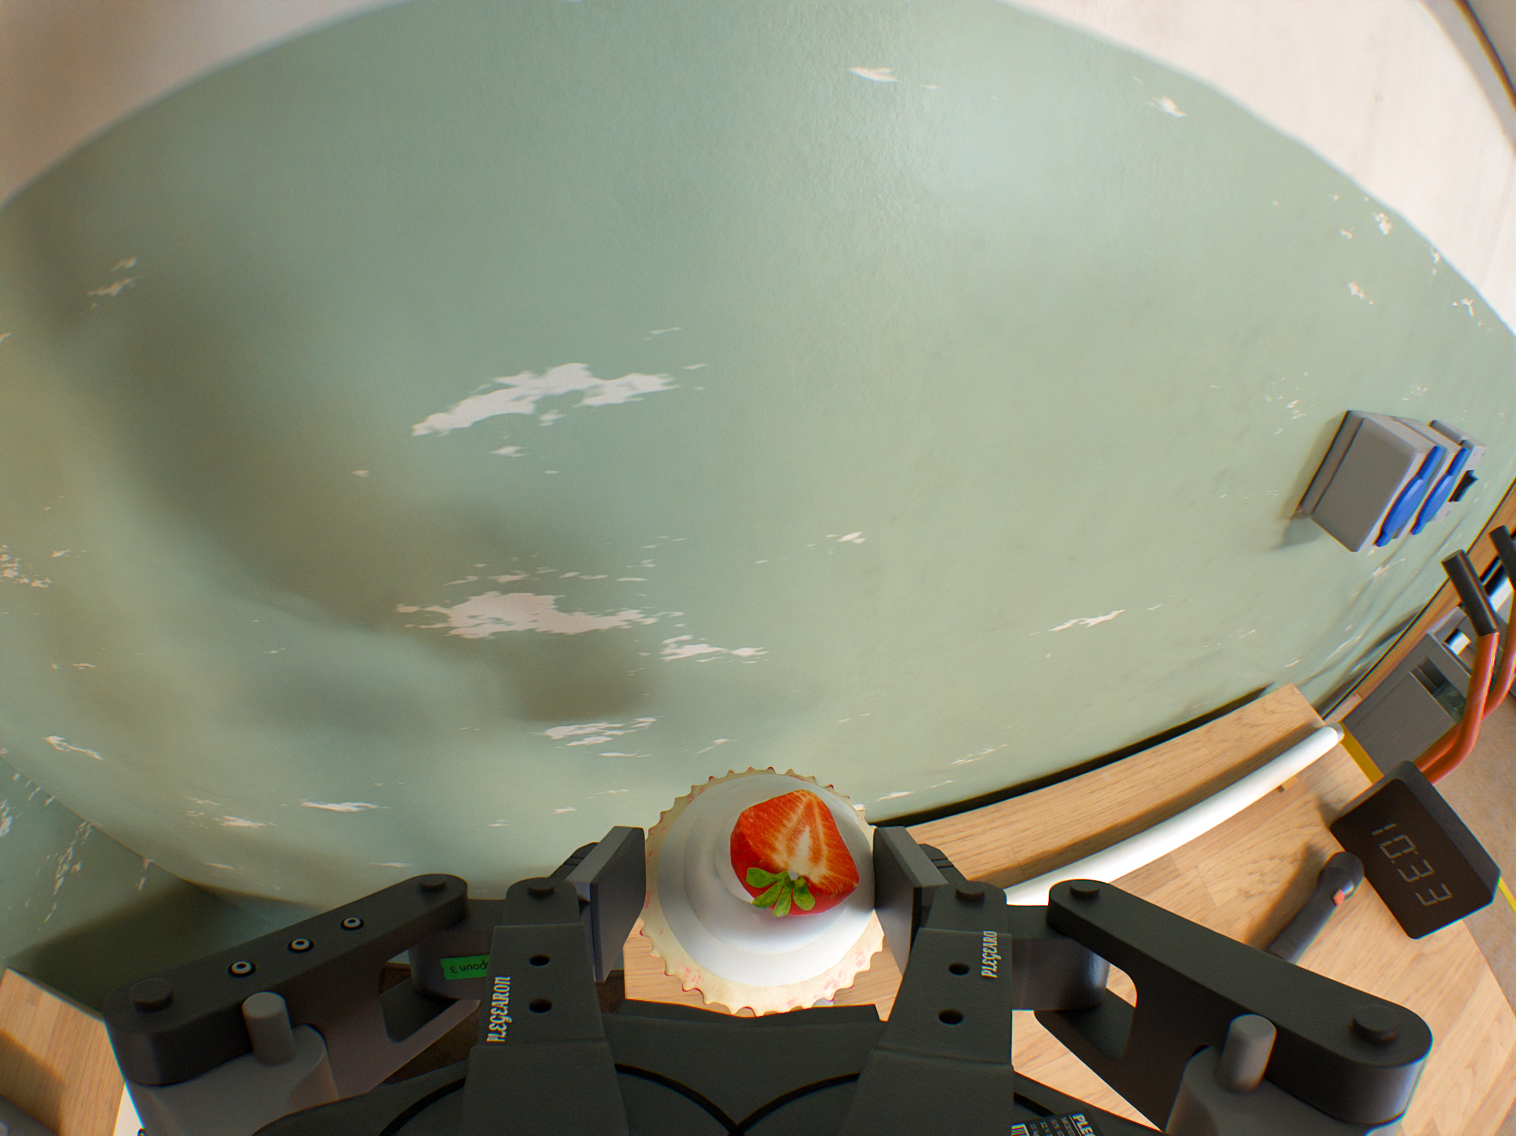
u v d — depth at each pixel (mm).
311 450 132
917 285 129
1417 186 92
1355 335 147
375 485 143
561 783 273
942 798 378
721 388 143
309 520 146
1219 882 274
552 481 153
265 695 199
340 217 95
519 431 141
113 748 222
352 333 114
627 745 253
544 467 150
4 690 171
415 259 106
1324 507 202
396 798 273
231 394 114
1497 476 308
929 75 93
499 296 117
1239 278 130
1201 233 120
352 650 187
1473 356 160
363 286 107
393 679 201
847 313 133
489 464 146
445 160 93
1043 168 109
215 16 52
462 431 138
